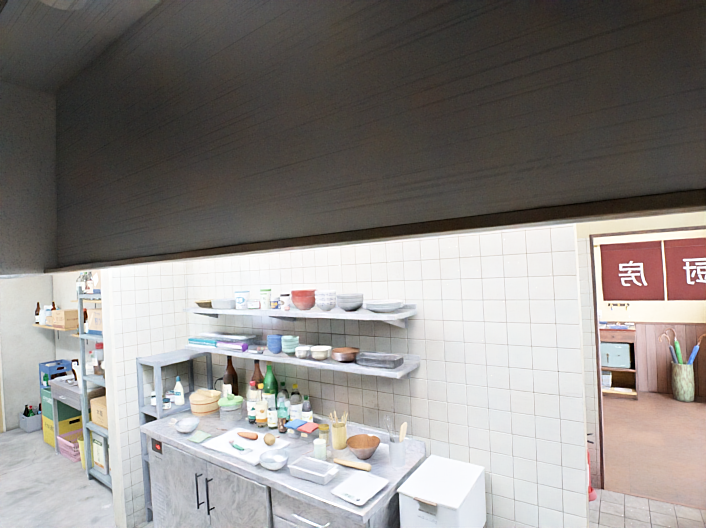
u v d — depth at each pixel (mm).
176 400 2828
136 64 740
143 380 2865
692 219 2584
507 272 1740
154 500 2512
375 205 426
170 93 667
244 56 552
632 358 5011
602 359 4910
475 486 1643
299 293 2184
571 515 1588
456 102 372
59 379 3925
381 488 1644
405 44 403
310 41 479
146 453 2804
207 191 604
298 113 491
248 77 547
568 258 1597
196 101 621
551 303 1636
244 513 1899
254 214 541
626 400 4691
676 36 273
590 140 308
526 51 334
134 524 2728
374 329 2152
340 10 452
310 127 480
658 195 255
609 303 5169
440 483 1645
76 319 4304
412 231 362
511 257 1730
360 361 1933
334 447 2068
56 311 4324
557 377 1623
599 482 2912
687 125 271
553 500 1630
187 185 637
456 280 1879
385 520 1617
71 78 930
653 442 3566
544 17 325
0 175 898
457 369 1879
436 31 383
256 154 538
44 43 781
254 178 540
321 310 2188
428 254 1962
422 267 1982
